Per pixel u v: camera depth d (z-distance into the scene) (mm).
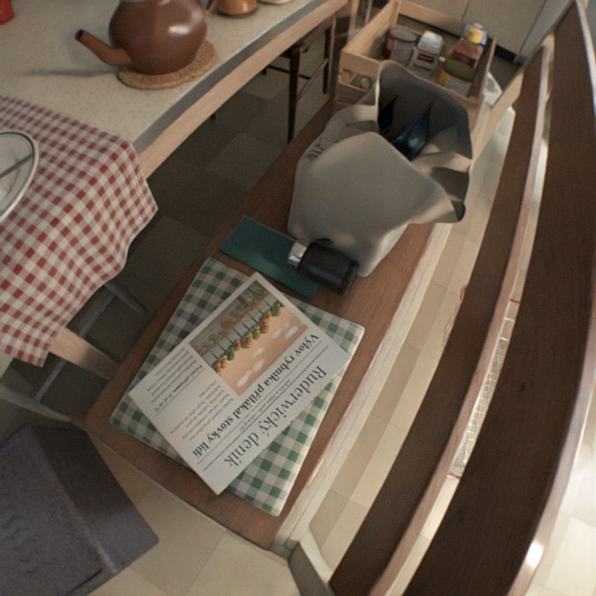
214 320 575
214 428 519
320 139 646
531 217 1313
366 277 669
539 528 172
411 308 674
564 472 185
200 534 881
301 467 543
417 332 1115
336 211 558
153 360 563
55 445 738
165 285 1159
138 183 446
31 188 371
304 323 572
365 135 537
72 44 502
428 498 313
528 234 1278
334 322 596
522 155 526
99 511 702
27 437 670
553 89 499
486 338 376
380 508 370
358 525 899
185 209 1273
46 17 562
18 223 350
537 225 376
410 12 791
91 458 865
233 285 612
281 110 1488
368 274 656
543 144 1502
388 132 677
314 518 906
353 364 607
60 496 629
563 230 314
